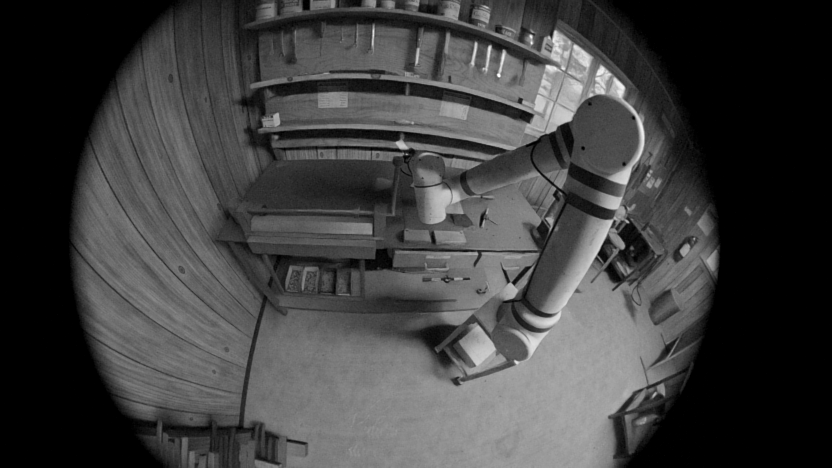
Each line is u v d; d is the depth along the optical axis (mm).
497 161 553
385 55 795
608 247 2010
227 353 883
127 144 260
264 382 1013
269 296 1151
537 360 1265
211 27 395
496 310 826
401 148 952
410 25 674
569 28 558
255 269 975
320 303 1318
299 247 691
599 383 1015
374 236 732
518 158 486
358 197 976
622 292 1768
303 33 651
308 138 1109
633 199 1559
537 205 1670
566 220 321
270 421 839
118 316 244
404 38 728
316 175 1091
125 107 194
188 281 662
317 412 955
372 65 832
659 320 1244
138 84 205
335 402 1022
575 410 902
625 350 1187
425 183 647
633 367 1016
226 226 758
